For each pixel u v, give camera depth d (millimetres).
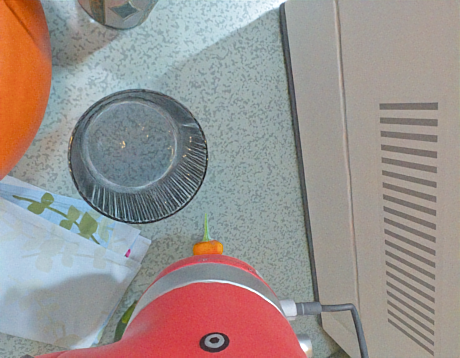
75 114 247
